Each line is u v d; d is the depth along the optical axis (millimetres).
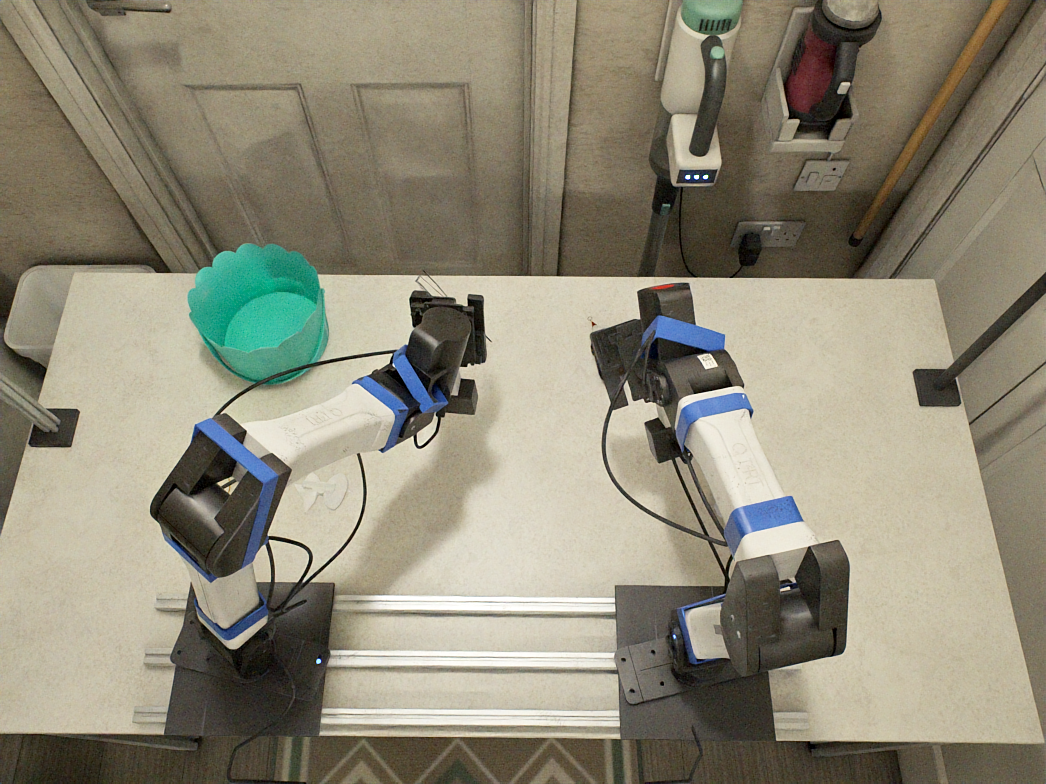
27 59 1376
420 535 1185
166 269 1928
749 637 692
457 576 1160
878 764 1793
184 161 1714
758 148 1587
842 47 1236
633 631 1103
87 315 1337
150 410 1267
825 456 1235
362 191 1806
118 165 1584
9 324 1809
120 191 1654
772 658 707
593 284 1361
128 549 1176
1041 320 1282
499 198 1832
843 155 1608
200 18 1400
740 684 1075
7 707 1089
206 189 1794
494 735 1074
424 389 938
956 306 1547
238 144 1676
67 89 1416
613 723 1061
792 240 1840
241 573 852
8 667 1110
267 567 1166
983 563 1168
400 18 1404
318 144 1679
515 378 1289
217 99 1570
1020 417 1337
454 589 1153
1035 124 1292
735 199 1724
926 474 1223
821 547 684
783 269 1959
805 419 1260
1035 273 1313
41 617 1137
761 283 1362
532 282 1363
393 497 1208
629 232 1821
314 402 1272
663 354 859
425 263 2063
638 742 1806
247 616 918
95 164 1605
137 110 1578
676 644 977
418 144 1681
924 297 1351
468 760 1791
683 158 1280
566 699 1092
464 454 1237
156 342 1316
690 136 1298
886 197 1658
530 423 1258
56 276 1894
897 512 1199
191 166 1728
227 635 914
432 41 1448
